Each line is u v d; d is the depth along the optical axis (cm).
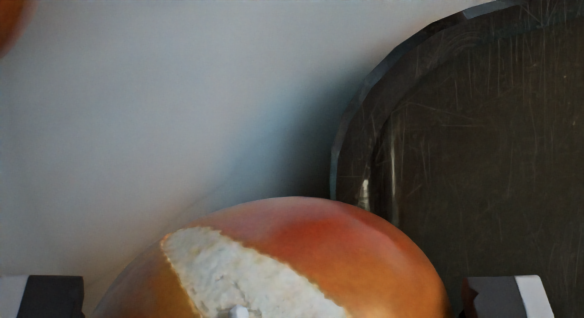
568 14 29.2
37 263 30.3
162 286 23.2
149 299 23.2
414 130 32.7
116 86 28.7
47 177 29.2
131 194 30.4
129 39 28.2
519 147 34.6
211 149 30.7
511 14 28.5
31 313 21.9
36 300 22.2
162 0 28.0
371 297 22.7
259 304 22.4
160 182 30.6
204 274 23.0
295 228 23.4
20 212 29.4
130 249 31.3
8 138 28.2
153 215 31.0
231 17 29.0
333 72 31.0
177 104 29.6
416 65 28.1
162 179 30.6
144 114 29.4
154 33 28.4
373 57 31.3
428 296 23.6
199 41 29.0
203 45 29.1
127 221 30.8
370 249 23.4
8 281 22.7
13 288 22.5
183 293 22.8
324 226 23.6
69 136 28.9
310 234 23.3
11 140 28.3
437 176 33.9
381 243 23.7
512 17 28.5
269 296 22.4
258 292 22.5
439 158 33.6
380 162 32.4
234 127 30.7
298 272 22.7
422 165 33.5
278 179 32.1
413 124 32.6
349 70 31.2
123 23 27.9
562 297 38.8
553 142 35.1
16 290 22.5
